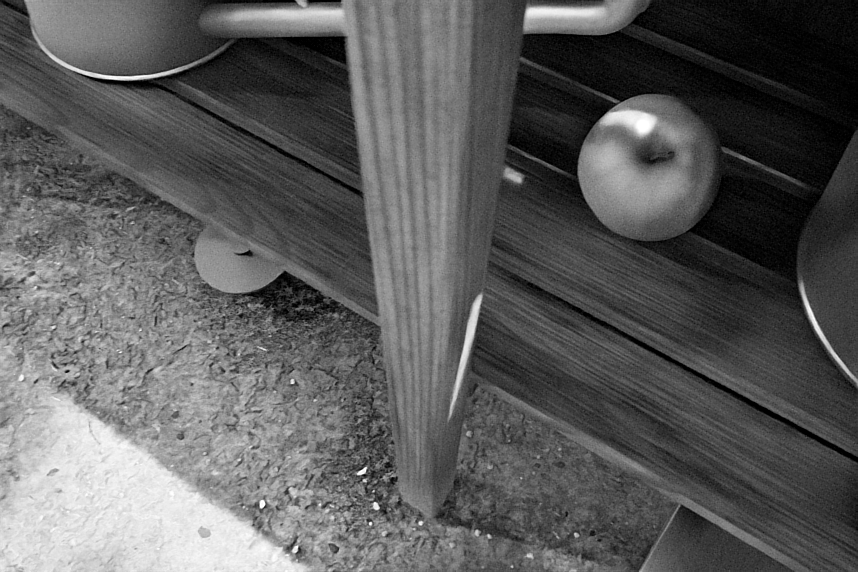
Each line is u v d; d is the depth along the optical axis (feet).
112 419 2.478
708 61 1.964
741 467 1.411
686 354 1.538
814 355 1.527
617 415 1.462
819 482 1.397
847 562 1.327
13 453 2.418
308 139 1.811
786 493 1.387
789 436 1.442
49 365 2.572
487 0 0.576
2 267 2.768
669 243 1.662
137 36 1.790
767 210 1.707
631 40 1.982
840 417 1.461
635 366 1.514
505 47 0.672
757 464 1.414
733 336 1.548
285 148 1.849
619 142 1.447
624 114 1.462
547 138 1.813
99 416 2.483
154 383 2.543
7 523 2.309
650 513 2.323
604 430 1.447
